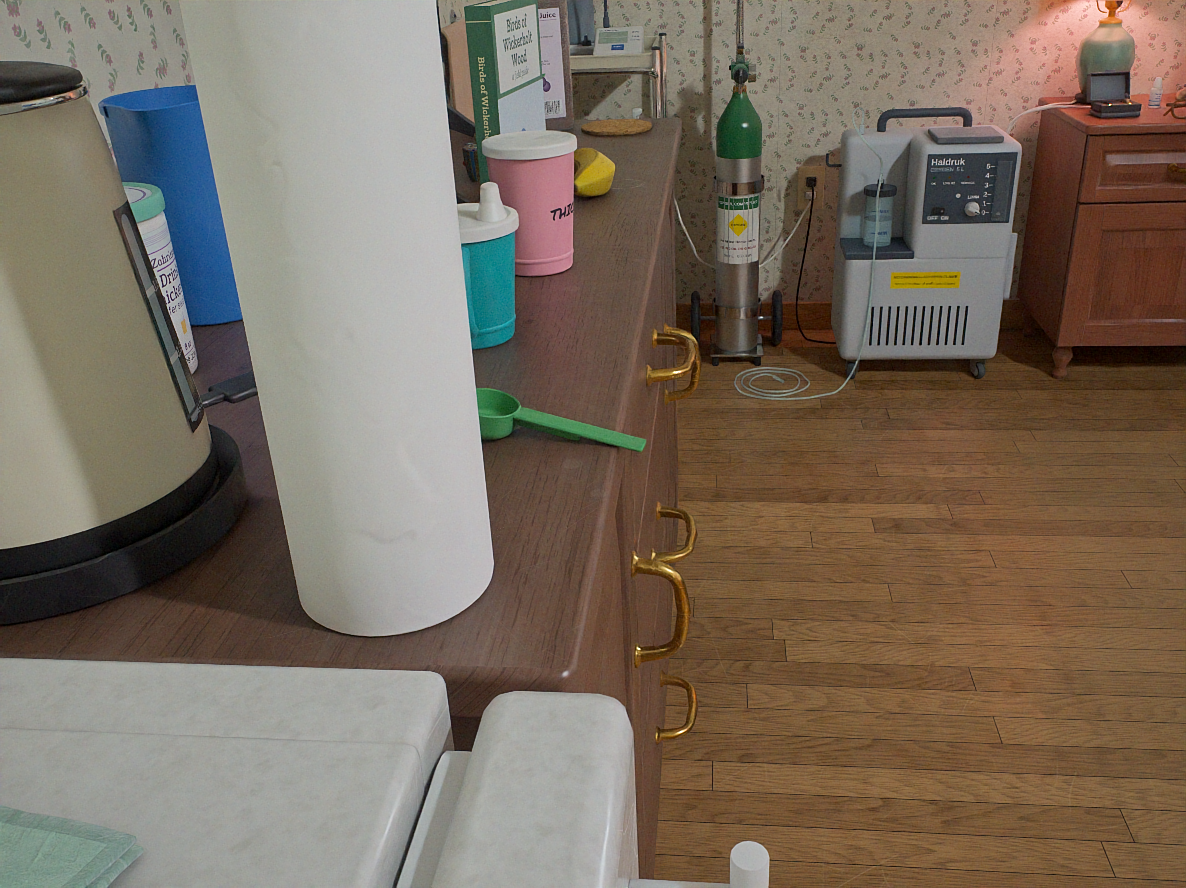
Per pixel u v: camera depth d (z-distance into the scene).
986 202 2.427
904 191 2.560
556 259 0.890
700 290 2.998
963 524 2.029
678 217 2.744
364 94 0.357
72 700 0.356
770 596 1.844
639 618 0.934
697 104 2.776
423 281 0.395
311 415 0.403
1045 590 1.823
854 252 2.515
